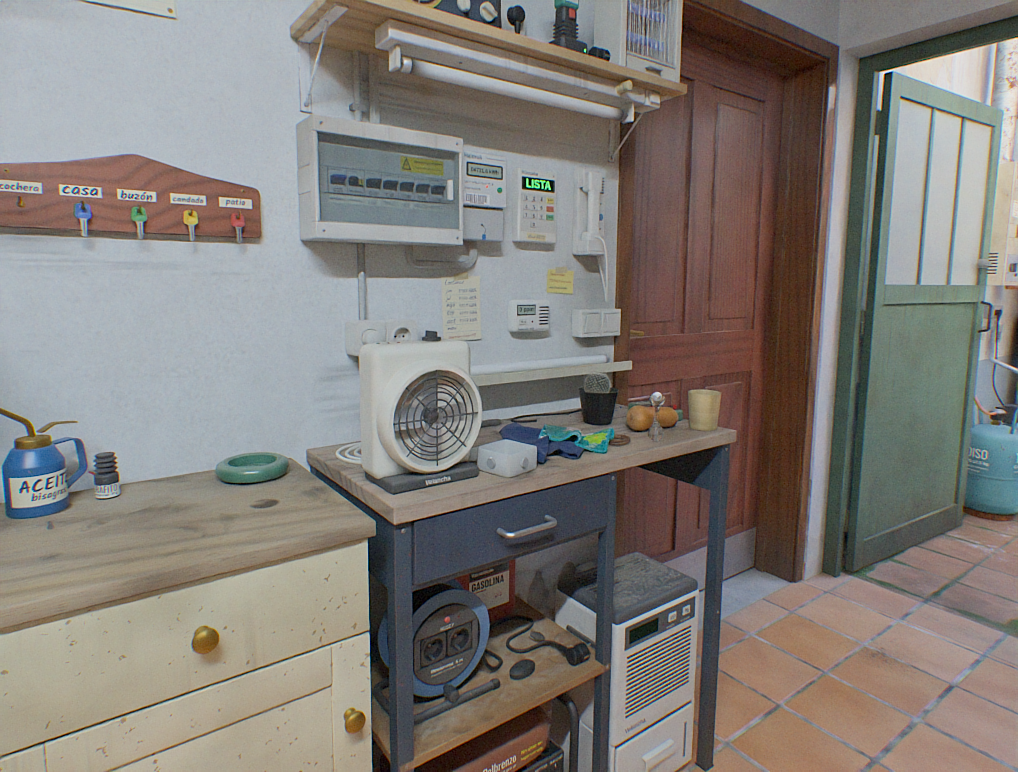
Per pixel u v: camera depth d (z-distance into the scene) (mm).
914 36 2166
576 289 1676
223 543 836
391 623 995
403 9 1064
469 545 1042
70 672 720
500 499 1076
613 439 1364
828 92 2293
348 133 1167
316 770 921
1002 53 3046
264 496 1019
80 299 1033
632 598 1399
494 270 1513
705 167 2183
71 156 1007
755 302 2450
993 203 2920
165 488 1055
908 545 2839
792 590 2472
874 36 2208
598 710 1303
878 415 2601
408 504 960
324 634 900
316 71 1218
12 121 960
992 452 3166
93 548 818
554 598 1748
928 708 1789
